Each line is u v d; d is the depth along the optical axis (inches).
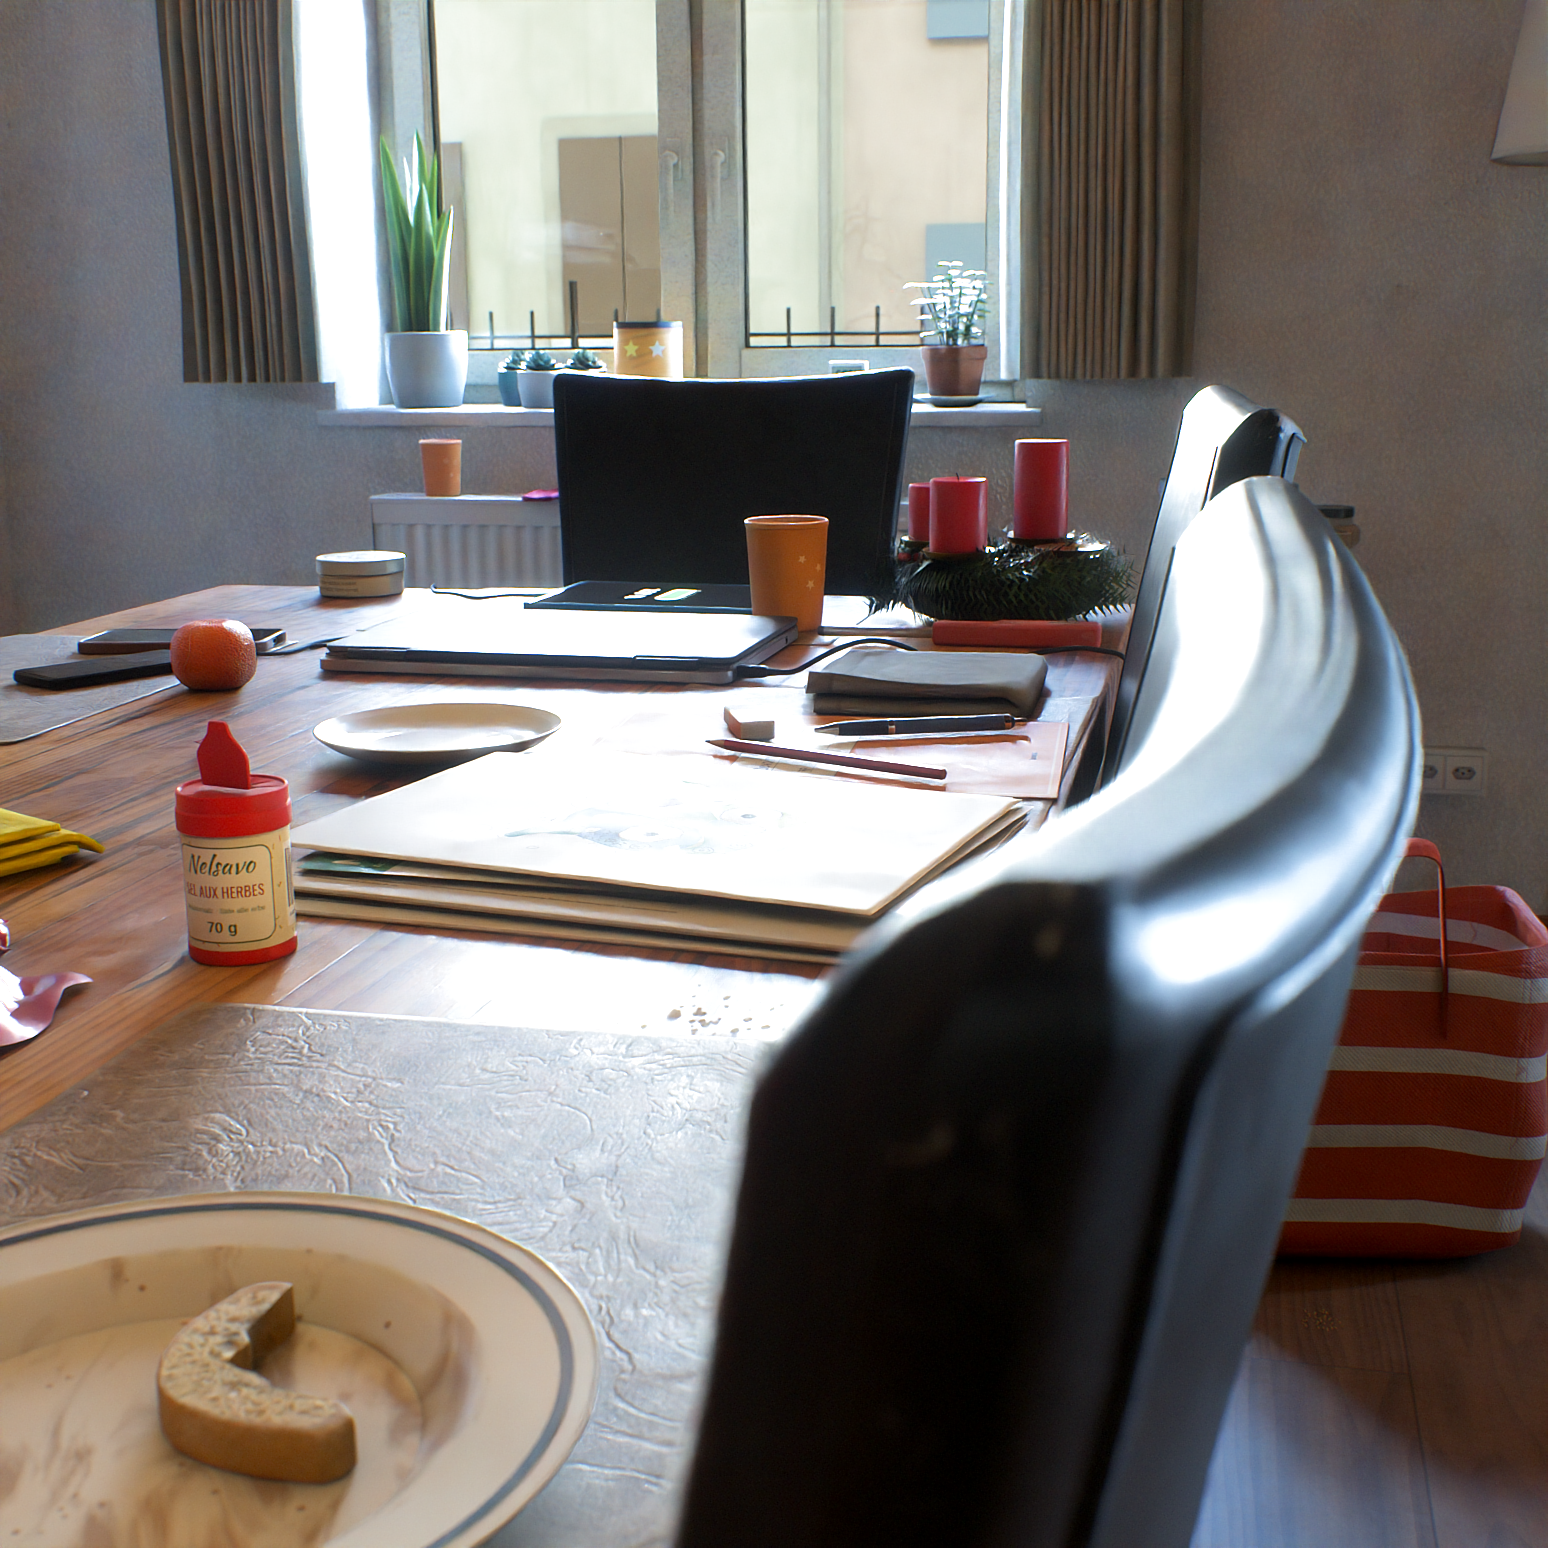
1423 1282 83.21
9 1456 17.50
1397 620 125.58
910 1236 5.78
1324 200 121.10
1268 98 120.56
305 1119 25.66
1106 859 6.18
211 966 32.10
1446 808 127.45
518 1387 17.60
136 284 140.69
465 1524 15.45
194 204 134.91
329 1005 30.17
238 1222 20.90
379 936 33.61
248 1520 16.53
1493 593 123.86
